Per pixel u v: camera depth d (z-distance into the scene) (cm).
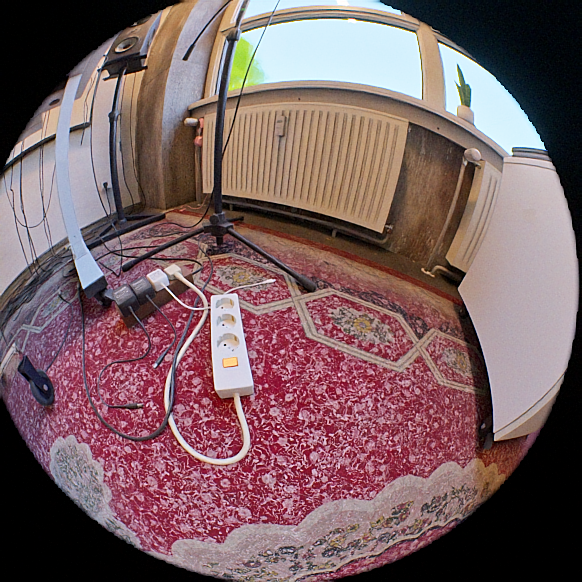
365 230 81.0
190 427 19.6
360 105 45.3
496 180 25.5
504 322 18.8
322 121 51.9
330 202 71.1
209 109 70.7
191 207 105.7
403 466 14.3
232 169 82.3
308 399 25.7
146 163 87.3
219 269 51.6
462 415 18.3
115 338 28.1
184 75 49.6
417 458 14.7
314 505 11.5
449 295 54.0
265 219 91.6
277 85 50.2
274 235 74.3
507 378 11.8
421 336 37.2
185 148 89.9
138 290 30.6
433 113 30.6
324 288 49.3
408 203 63.7
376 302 46.6
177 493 10.3
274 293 45.7
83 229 73.2
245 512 10.1
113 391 19.6
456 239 53.2
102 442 11.4
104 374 21.3
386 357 32.6
